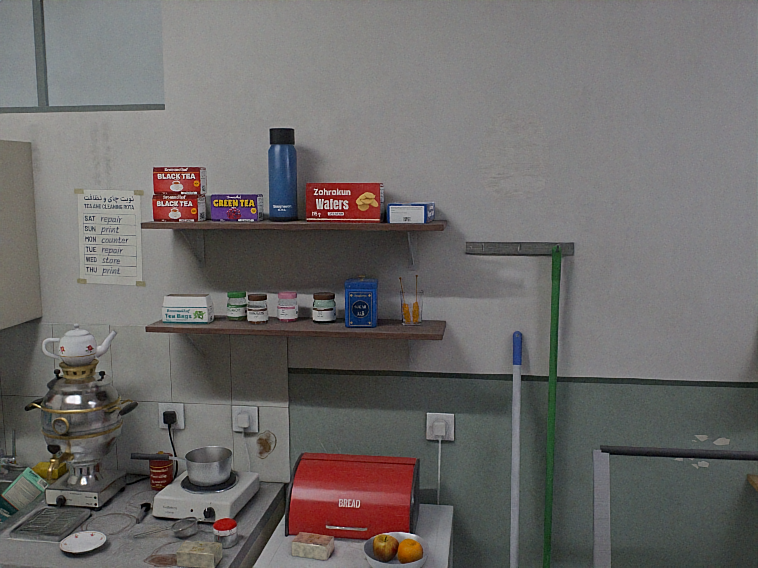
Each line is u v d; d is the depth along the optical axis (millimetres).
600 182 2135
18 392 2474
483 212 2192
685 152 2092
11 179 2258
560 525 2292
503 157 2162
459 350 2259
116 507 2212
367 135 2207
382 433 2329
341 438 2349
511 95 2135
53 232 2386
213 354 2360
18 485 2309
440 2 2126
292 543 1982
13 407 2485
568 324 2203
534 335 2222
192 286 2347
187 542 1915
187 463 2179
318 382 2334
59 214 2375
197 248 2321
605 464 1936
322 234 2267
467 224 2203
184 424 2403
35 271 2389
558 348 2217
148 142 2301
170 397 2401
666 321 2164
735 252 2111
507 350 2239
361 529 2029
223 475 2190
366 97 2192
